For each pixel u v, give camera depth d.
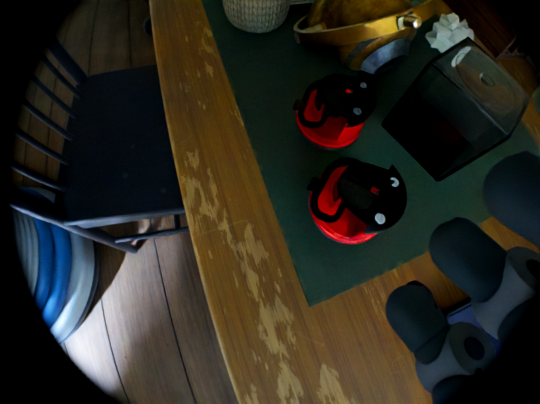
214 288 0.161
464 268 0.080
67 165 0.470
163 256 0.844
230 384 0.716
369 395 0.145
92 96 0.543
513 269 0.067
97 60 1.152
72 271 0.671
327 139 0.202
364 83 0.195
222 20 0.265
